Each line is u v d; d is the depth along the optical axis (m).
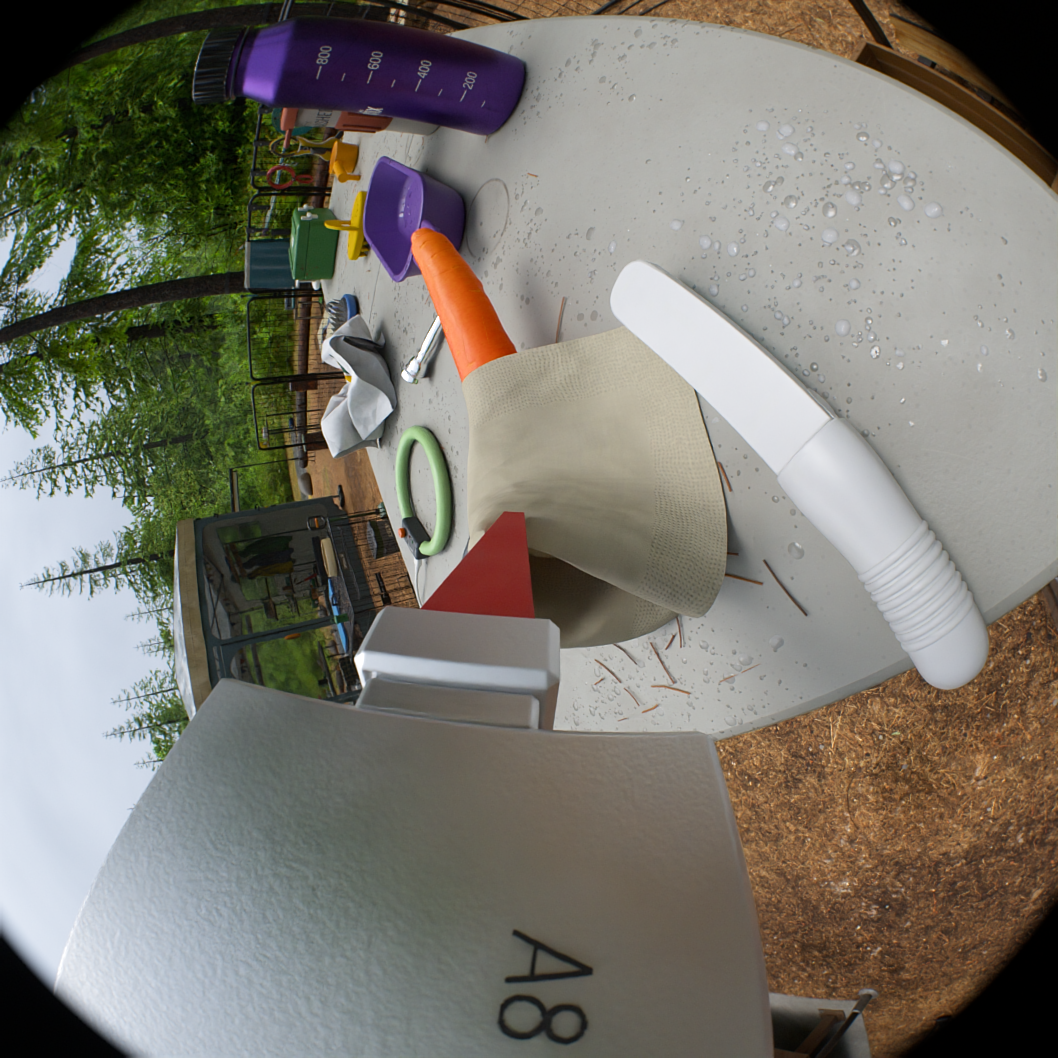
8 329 2.412
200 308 7.591
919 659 0.080
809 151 0.083
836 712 0.705
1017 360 0.053
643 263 0.136
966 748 0.430
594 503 0.162
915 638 0.080
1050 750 0.247
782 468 0.113
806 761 0.768
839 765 0.691
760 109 0.088
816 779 0.741
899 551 0.082
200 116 4.111
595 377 0.189
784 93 0.077
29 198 2.538
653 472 0.175
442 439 0.379
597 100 0.146
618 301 0.151
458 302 0.199
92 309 3.268
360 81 0.144
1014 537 0.064
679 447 0.168
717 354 0.123
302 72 0.122
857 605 0.113
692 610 0.139
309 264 0.700
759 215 0.110
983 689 0.417
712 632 0.170
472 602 0.068
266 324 7.175
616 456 0.186
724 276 0.131
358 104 0.164
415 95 0.167
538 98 0.177
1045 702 0.286
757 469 0.141
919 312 0.077
